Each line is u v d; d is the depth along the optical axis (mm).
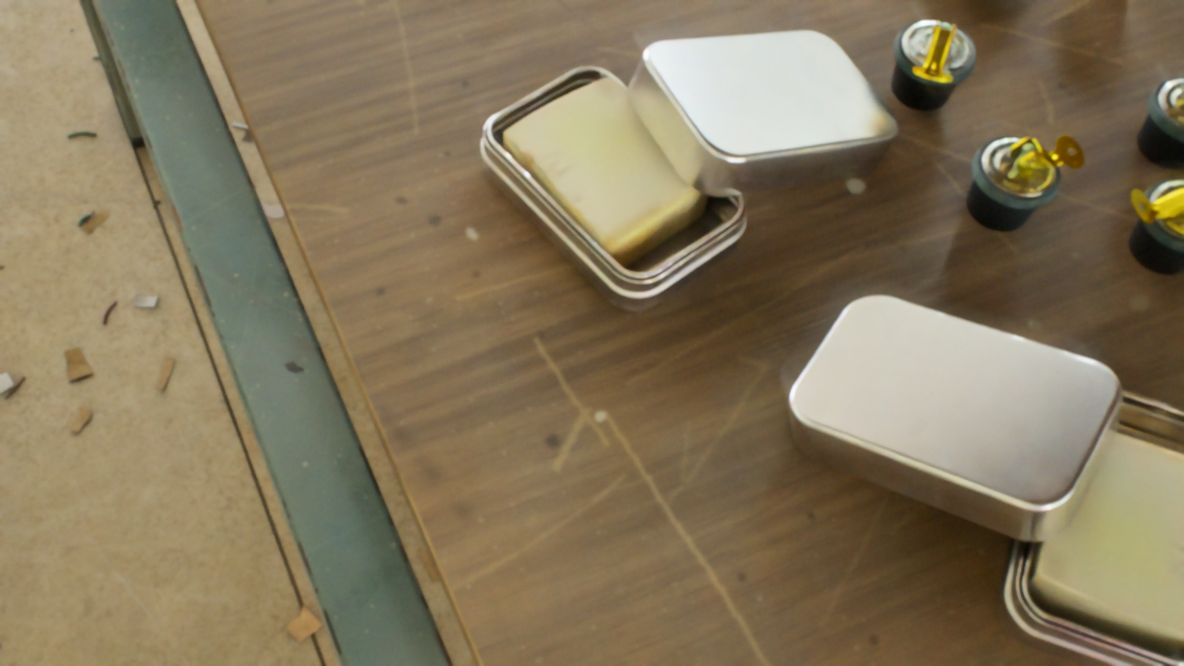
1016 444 402
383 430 438
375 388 446
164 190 503
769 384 455
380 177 493
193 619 618
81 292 708
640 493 431
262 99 509
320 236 477
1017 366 421
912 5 556
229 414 675
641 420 445
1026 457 399
